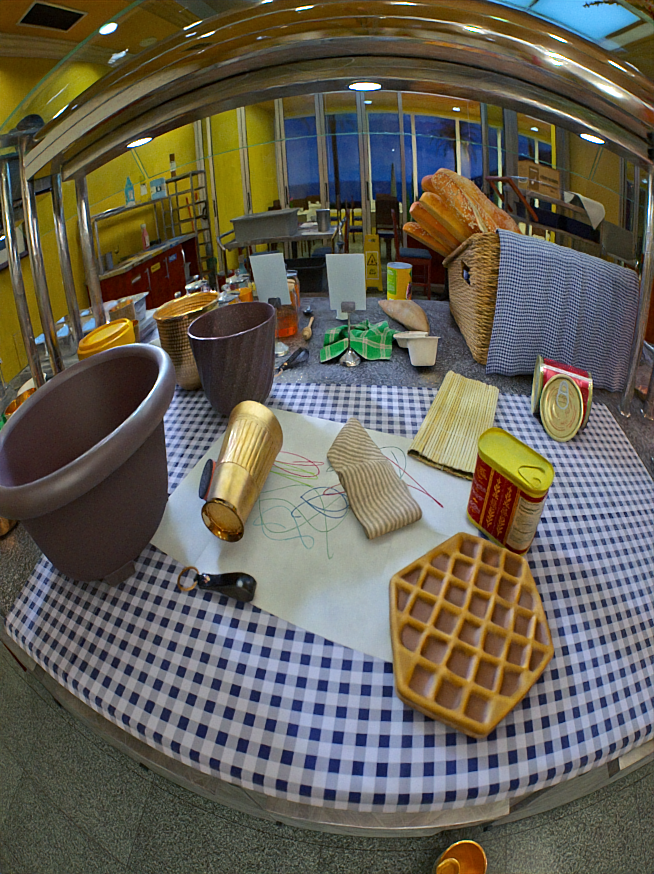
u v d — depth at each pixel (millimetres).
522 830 554
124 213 3010
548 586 303
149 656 297
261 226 2242
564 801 469
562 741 180
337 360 749
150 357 436
